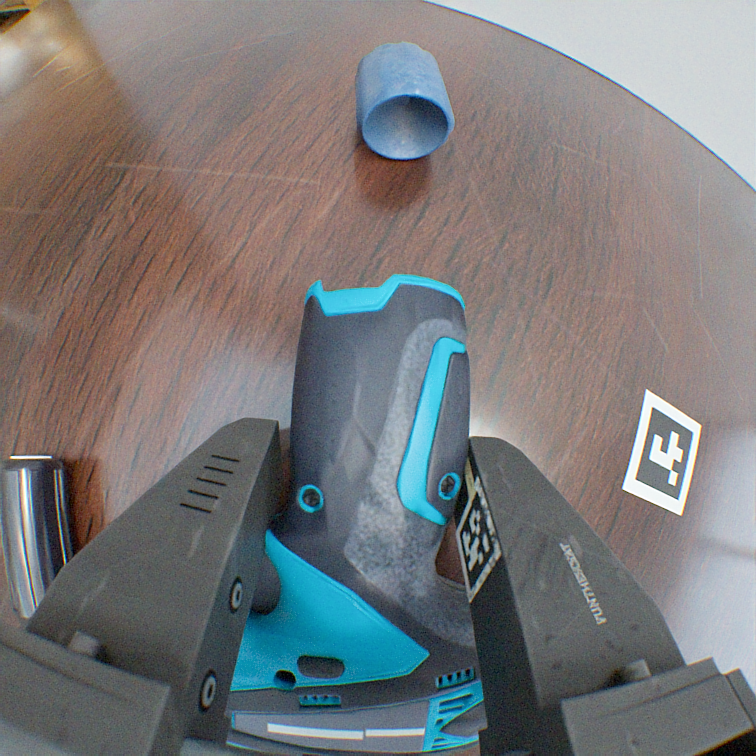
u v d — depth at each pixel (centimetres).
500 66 18.2
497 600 6.0
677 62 15.0
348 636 7.5
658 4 12.3
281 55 17.1
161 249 13.9
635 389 14.0
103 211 14.2
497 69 18.0
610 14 14.7
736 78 13.1
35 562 8.5
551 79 18.4
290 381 13.1
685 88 16.2
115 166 14.8
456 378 8.9
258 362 13.2
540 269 14.8
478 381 13.5
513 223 15.2
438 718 6.8
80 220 14.0
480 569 7.2
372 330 8.7
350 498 8.1
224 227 14.2
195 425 12.6
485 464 8.7
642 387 14.0
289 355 13.3
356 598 7.7
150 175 14.7
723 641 11.5
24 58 17.5
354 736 6.7
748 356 15.1
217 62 16.8
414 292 8.9
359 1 19.3
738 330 15.4
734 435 14.0
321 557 7.9
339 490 8.1
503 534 6.7
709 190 17.8
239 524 6.4
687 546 12.6
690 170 18.0
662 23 13.2
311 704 6.9
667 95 17.7
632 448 13.4
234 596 5.8
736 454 13.7
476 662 7.4
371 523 8.0
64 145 15.1
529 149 16.4
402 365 8.5
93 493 11.7
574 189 16.0
